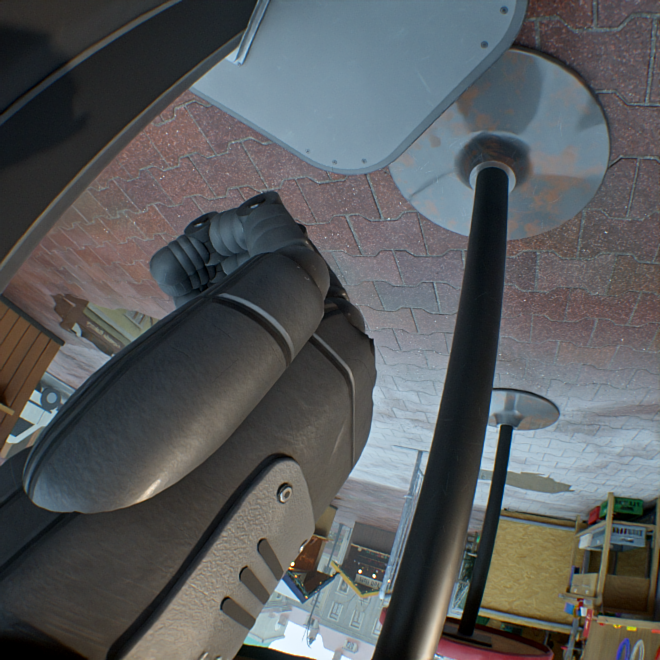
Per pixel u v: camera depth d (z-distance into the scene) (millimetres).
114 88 246
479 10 340
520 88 576
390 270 1173
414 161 792
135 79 267
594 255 841
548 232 842
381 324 1455
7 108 153
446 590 344
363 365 73
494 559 3524
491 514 1460
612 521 2257
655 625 1597
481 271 542
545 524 3487
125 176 1174
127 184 1209
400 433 2549
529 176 707
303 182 981
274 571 59
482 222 598
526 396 1514
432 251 1042
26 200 222
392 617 341
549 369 1326
